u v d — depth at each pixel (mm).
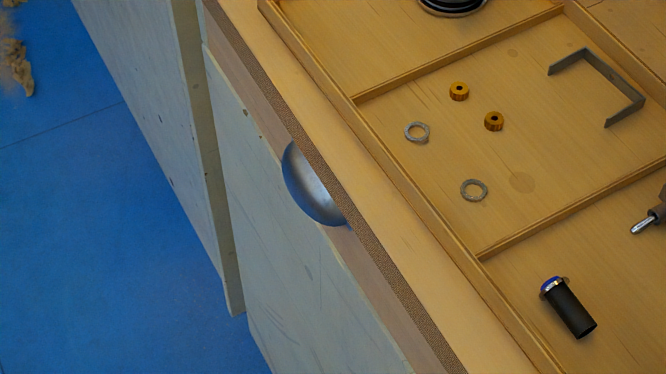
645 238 596
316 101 674
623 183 615
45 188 1751
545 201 614
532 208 611
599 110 659
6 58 1936
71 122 1846
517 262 587
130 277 1636
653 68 689
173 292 1617
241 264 1293
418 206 605
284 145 836
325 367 1049
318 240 851
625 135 646
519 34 704
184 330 1574
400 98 668
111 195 1740
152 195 1739
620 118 651
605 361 546
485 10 720
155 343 1560
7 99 1883
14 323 1585
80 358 1546
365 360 869
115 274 1640
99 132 1830
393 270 601
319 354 1051
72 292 1619
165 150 1518
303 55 680
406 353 747
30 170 1777
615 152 637
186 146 1308
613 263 585
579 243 594
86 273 1642
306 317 1036
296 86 682
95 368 1535
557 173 627
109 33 1574
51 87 1901
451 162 634
